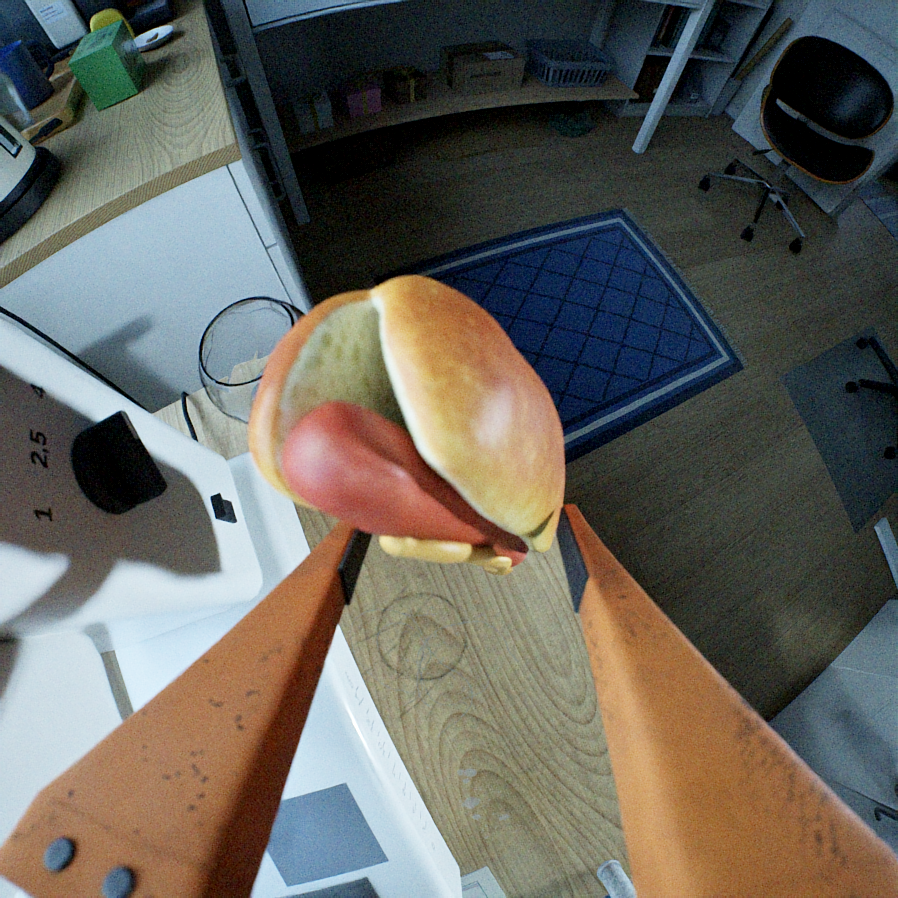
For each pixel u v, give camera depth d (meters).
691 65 1.515
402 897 0.184
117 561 0.109
